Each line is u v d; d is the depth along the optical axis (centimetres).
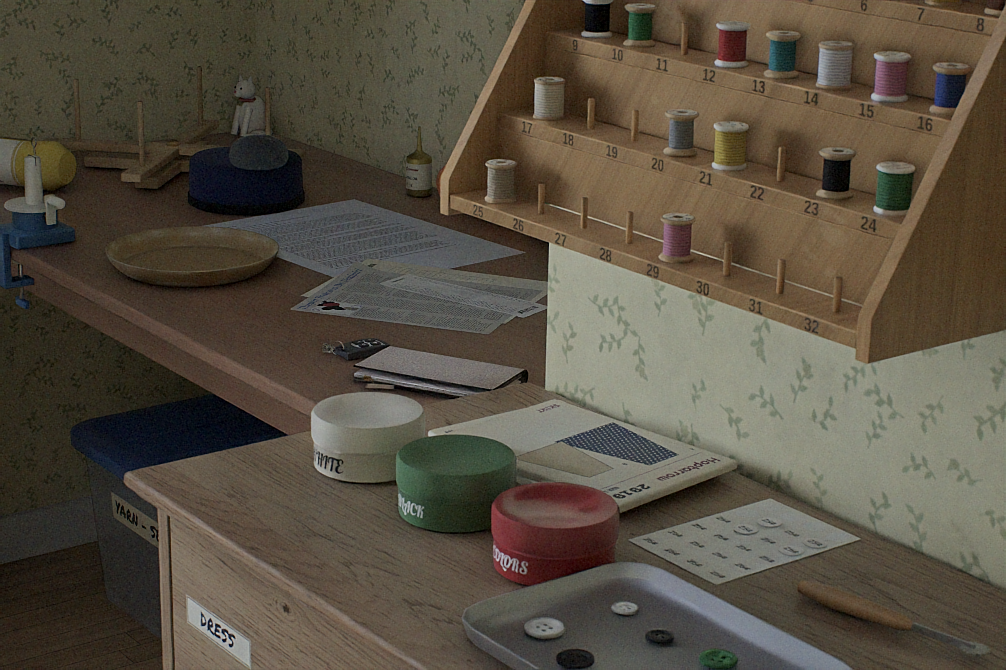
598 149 155.1
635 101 157.9
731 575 148.7
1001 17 130.0
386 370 237.2
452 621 140.5
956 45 137.4
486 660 134.9
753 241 142.9
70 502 378.3
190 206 319.9
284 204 317.1
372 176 342.4
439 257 293.3
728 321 168.6
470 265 289.6
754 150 148.1
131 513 340.3
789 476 165.8
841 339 130.9
